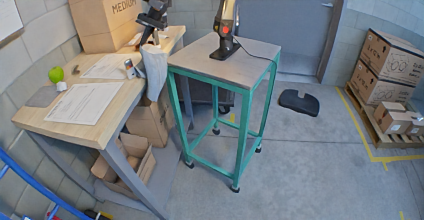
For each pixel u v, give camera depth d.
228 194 1.190
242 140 0.793
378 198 0.989
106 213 1.059
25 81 0.572
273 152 1.427
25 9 0.480
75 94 0.579
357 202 1.013
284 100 1.821
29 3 0.490
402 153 1.234
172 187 1.238
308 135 1.531
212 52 0.777
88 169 1.064
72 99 0.557
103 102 0.531
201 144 1.520
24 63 0.551
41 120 0.481
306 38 1.916
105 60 0.775
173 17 1.833
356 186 1.108
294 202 1.103
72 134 0.433
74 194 0.904
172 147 1.308
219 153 1.448
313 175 1.239
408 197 0.904
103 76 0.658
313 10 1.673
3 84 0.450
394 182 1.045
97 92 0.577
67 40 0.807
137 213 1.082
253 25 1.937
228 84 0.645
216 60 0.740
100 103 0.528
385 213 0.883
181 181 1.274
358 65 1.717
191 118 1.557
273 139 1.524
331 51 1.787
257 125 1.652
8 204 0.430
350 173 1.200
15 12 0.404
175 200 1.164
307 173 1.258
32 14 0.529
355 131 1.517
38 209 0.606
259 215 1.064
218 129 1.551
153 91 0.647
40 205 0.626
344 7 1.417
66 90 0.611
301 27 1.840
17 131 0.539
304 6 1.668
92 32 0.772
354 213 0.958
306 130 1.575
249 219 1.050
